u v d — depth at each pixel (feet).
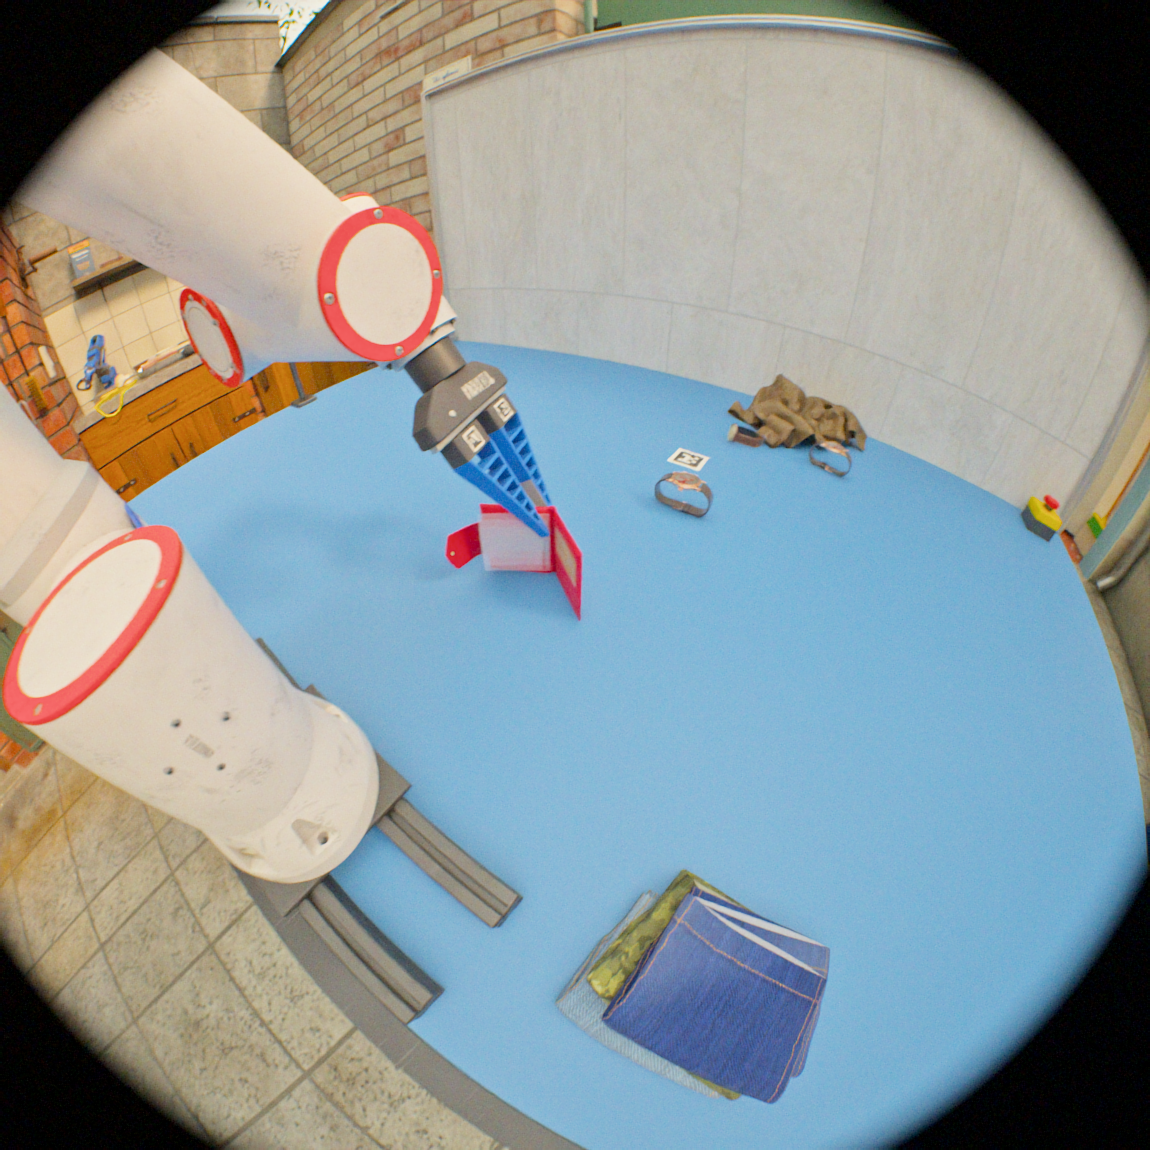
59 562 0.454
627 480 2.017
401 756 1.066
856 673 1.188
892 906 0.669
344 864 0.841
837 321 2.198
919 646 1.236
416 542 1.722
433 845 0.815
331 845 0.714
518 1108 0.443
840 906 0.706
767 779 0.980
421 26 2.039
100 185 0.165
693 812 0.939
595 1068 0.513
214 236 0.316
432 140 2.744
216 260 0.347
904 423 2.292
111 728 0.326
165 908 2.036
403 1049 0.534
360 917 0.721
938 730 0.994
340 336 0.514
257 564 1.664
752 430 2.332
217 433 4.259
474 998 0.633
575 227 2.820
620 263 2.849
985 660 1.149
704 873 0.825
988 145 0.801
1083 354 1.107
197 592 0.476
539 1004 0.627
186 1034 1.302
